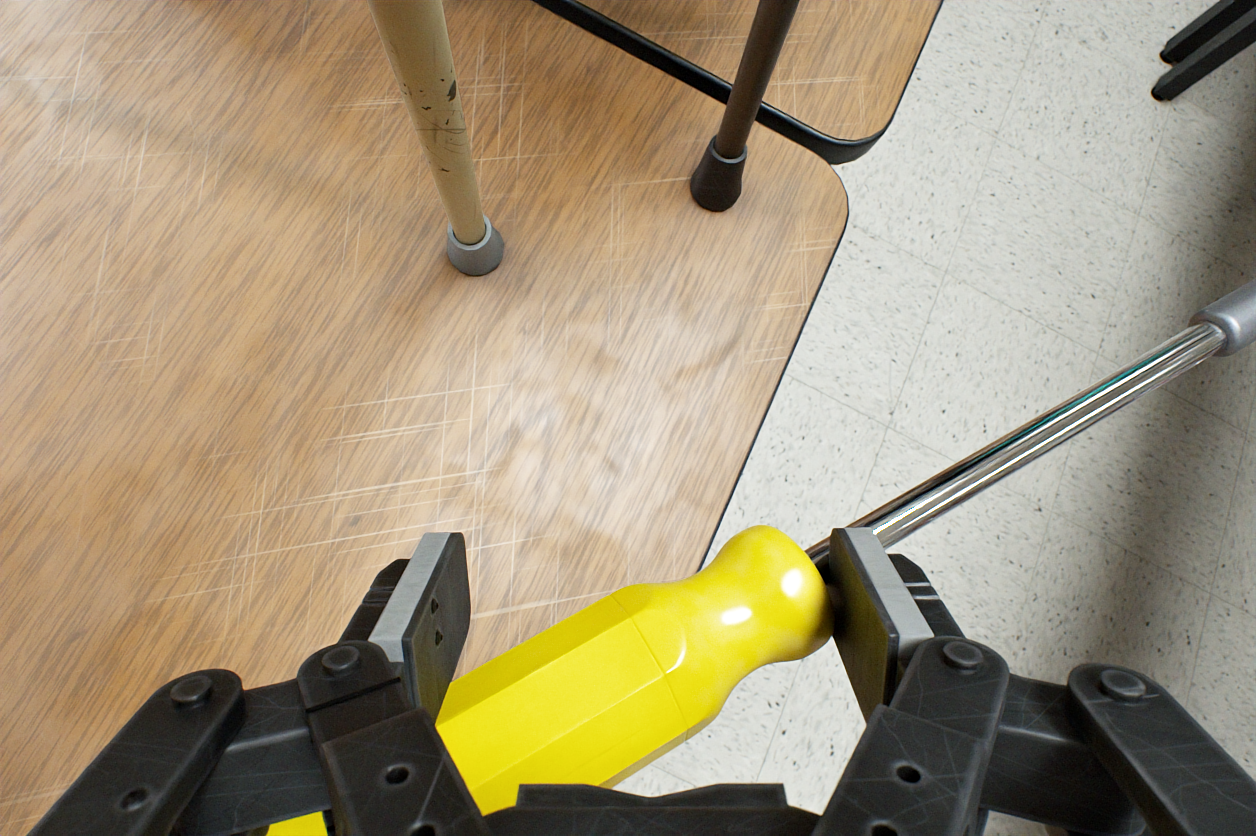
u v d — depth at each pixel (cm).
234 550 38.7
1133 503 134.1
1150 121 154.7
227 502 39.2
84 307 40.0
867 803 8.2
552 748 13.0
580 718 13.2
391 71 46.2
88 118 42.3
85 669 36.4
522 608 40.6
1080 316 140.9
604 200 46.8
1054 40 155.0
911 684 10.7
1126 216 148.1
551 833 8.7
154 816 9.0
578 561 41.7
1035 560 128.2
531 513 41.8
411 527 40.5
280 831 12.4
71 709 35.9
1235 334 18.5
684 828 8.7
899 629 12.0
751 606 14.6
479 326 43.6
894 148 141.9
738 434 45.0
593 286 45.4
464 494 41.4
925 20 54.6
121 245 41.1
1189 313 145.6
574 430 43.3
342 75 45.6
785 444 124.9
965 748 8.9
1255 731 128.4
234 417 40.1
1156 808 8.9
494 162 46.1
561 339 44.3
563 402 43.5
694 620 14.3
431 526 40.7
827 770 114.4
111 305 40.3
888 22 53.9
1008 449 17.0
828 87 51.7
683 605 14.5
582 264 45.6
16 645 36.1
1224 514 136.9
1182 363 18.3
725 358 45.9
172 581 37.9
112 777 9.4
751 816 8.8
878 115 52.0
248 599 38.3
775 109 50.7
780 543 15.0
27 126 41.6
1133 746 9.6
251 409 40.4
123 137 42.4
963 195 142.3
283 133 44.1
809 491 123.8
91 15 43.6
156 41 44.0
